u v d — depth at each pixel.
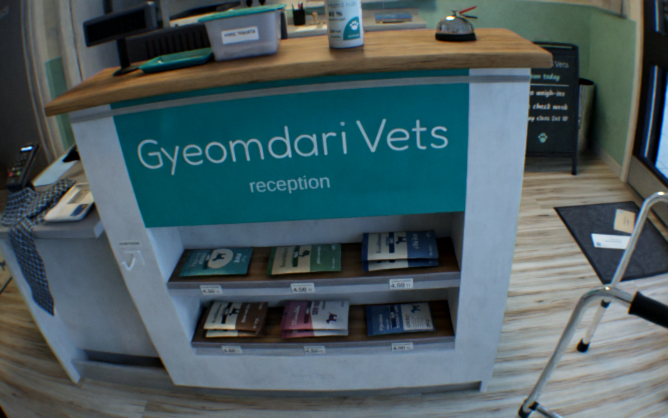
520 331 1.588
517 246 2.048
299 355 1.275
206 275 1.180
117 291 1.339
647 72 2.049
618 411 1.182
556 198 2.389
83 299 1.371
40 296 1.164
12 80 2.730
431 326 1.246
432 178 0.979
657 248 1.878
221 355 1.288
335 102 0.902
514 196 0.994
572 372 1.377
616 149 2.549
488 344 1.229
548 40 2.738
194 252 1.246
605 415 1.185
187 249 1.295
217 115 0.920
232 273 1.157
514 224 1.030
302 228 1.248
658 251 1.857
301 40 1.025
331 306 1.304
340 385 1.329
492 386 1.389
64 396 1.384
